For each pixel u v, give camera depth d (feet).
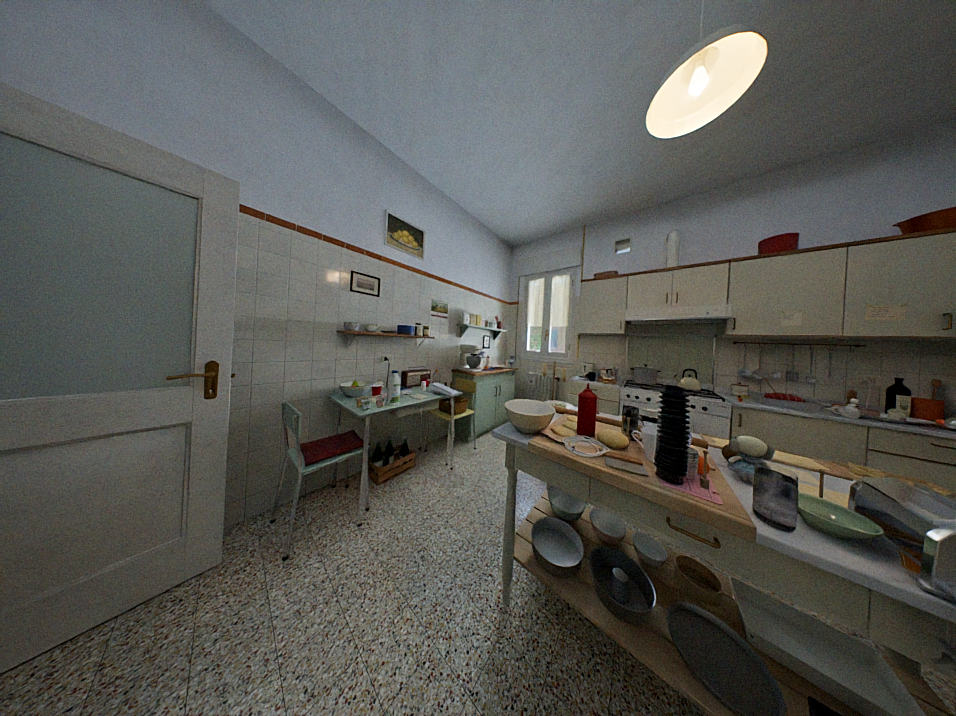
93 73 3.003
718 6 3.464
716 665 2.150
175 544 3.149
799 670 2.107
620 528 3.567
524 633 2.866
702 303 6.567
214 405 3.382
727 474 2.318
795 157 5.984
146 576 2.972
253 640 2.670
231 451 4.174
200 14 3.679
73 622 2.595
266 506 4.605
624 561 3.011
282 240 4.625
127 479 2.837
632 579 2.900
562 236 10.528
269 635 2.721
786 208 6.288
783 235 5.754
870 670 2.169
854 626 1.412
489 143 6.046
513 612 3.085
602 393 7.475
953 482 3.852
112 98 3.116
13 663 2.350
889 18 3.494
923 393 4.973
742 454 2.226
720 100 2.842
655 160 6.308
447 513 4.795
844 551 1.451
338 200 5.420
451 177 7.374
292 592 3.185
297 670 2.450
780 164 6.224
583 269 9.852
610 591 2.758
